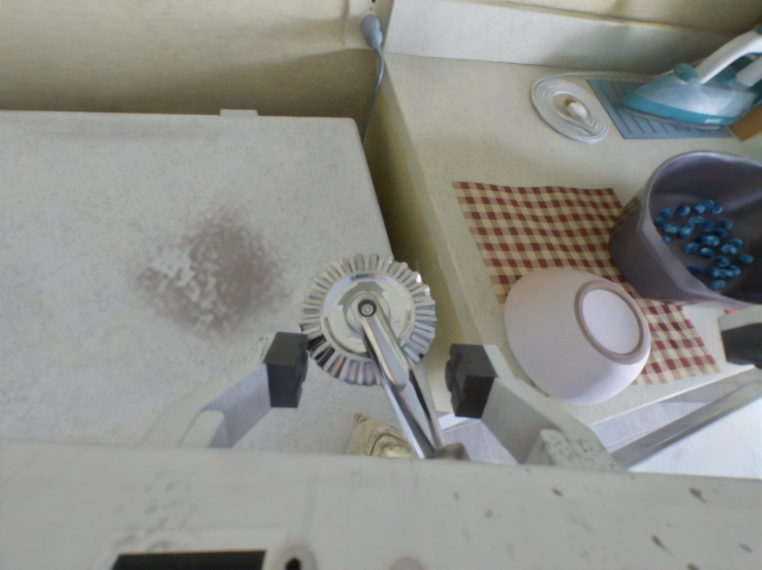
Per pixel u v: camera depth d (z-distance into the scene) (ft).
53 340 0.954
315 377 1.080
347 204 1.390
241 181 1.314
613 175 1.640
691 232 1.536
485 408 0.302
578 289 1.022
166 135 1.318
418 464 0.179
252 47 1.499
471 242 1.256
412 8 1.437
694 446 1.217
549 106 1.728
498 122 1.597
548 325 1.010
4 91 1.439
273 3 1.357
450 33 1.585
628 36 1.854
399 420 0.310
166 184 1.232
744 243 1.564
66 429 0.881
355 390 1.093
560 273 1.121
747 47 1.628
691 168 1.484
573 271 1.124
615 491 0.172
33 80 1.424
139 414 0.930
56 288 1.009
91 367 0.949
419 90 1.554
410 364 0.335
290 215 1.303
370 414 1.073
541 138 1.626
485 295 1.173
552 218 1.409
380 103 1.788
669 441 1.235
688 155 1.393
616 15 1.789
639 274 1.264
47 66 1.386
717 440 1.251
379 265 0.395
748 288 1.378
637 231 1.140
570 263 1.328
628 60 2.024
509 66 1.822
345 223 1.349
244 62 1.553
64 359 0.942
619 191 1.599
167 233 1.158
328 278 0.388
